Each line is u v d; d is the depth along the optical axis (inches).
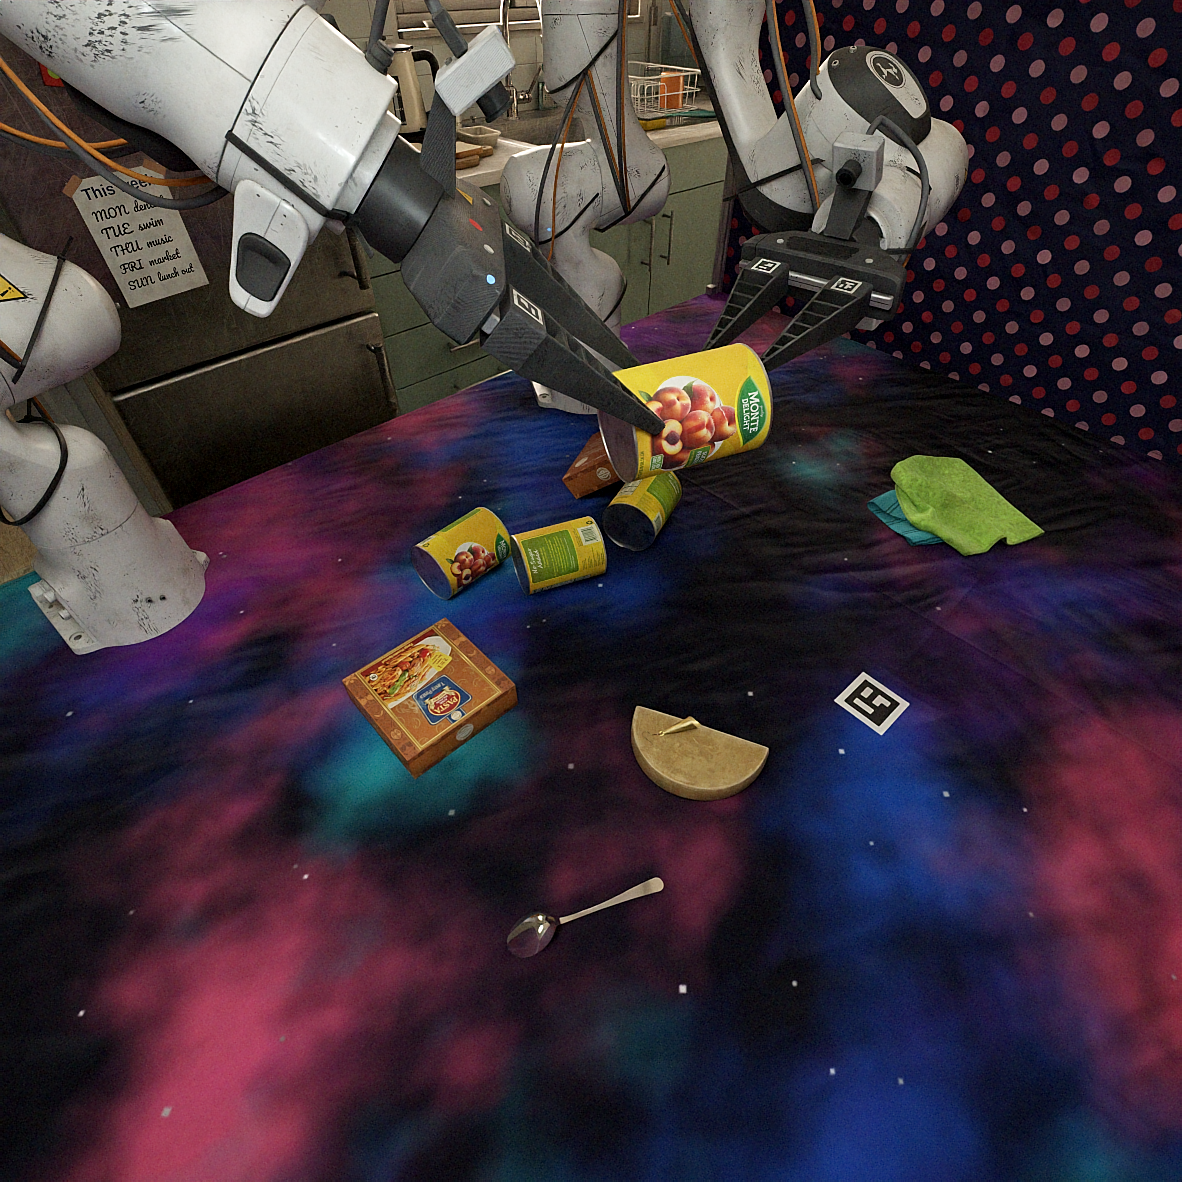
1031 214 39.18
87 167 39.68
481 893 21.64
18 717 26.25
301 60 10.07
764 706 27.06
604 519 33.31
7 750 25.15
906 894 21.67
